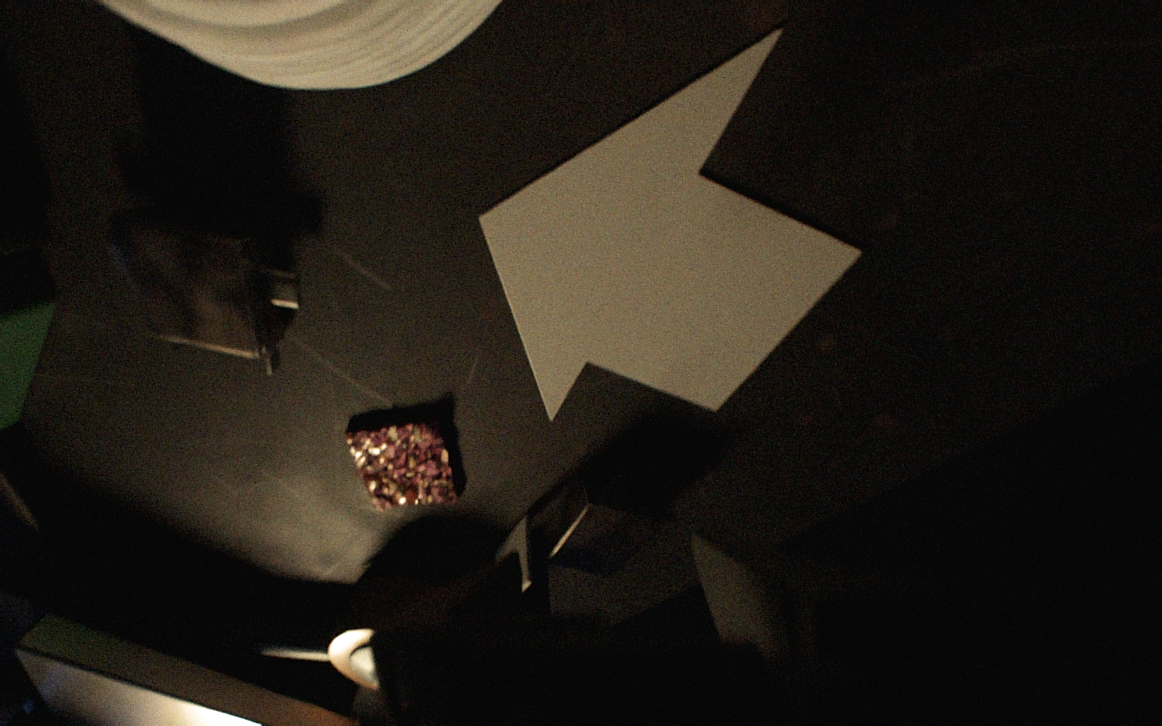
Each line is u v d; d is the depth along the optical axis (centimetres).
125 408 24.0
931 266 14.2
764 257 14.6
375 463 23.2
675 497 22.7
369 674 30.5
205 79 13.6
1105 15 10.3
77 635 32.6
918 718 6.8
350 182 14.9
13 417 24.8
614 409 19.6
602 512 20.5
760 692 6.1
